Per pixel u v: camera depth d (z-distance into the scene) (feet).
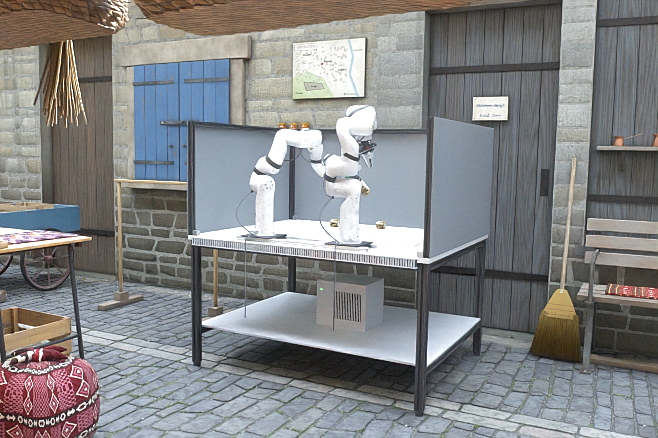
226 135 11.984
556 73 13.134
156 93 17.301
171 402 9.731
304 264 15.870
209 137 11.538
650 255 12.200
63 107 1.868
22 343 10.022
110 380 10.605
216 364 11.543
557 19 13.029
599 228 12.273
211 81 16.388
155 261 18.197
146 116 17.539
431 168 8.901
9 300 16.116
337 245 9.732
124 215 18.601
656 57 12.073
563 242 12.943
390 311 12.628
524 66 13.394
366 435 8.696
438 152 9.039
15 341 9.903
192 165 11.023
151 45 17.307
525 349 12.737
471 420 9.232
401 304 14.746
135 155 17.854
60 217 17.768
